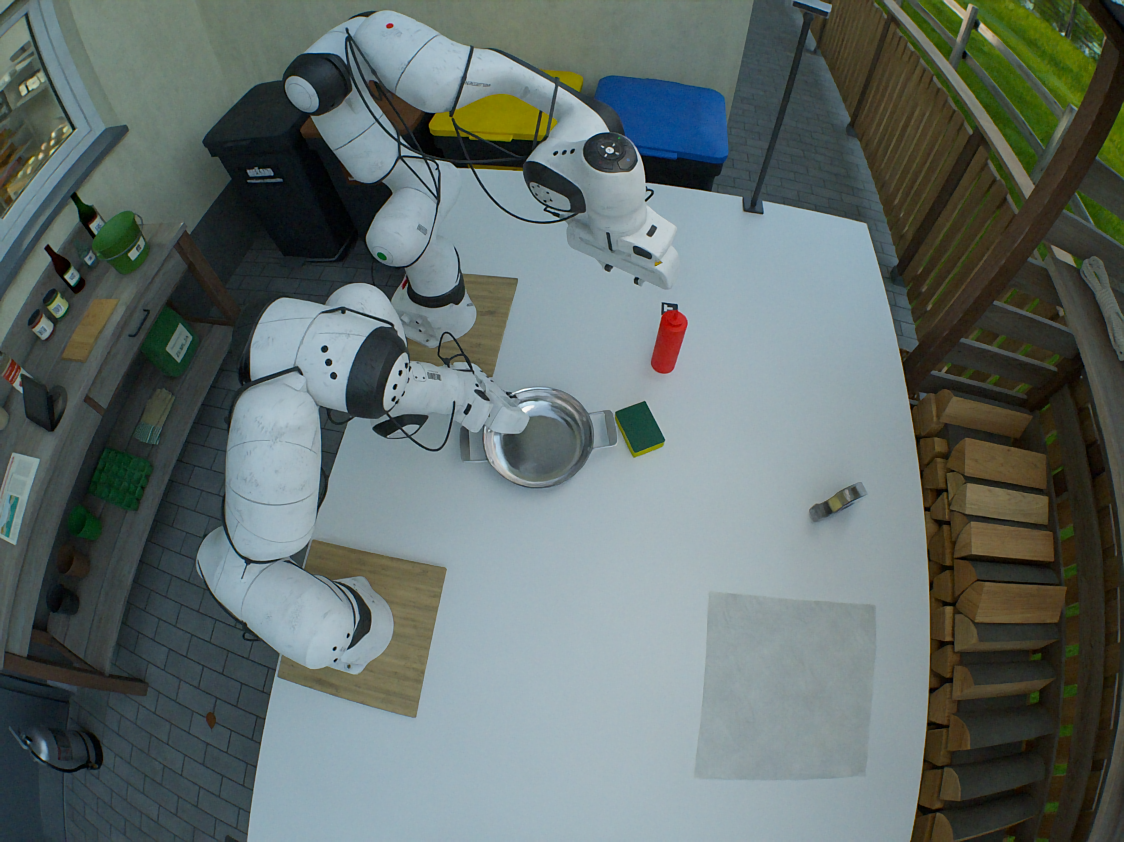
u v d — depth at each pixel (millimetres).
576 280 1311
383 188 2029
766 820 755
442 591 969
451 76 618
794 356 1204
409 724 853
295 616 566
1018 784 734
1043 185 728
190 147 2013
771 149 1254
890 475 1060
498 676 897
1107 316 721
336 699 869
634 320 1252
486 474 1078
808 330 1240
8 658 906
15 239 1242
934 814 825
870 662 879
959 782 783
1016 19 7356
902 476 1058
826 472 1068
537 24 1770
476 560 997
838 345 1220
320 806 769
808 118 3283
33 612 1068
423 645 909
